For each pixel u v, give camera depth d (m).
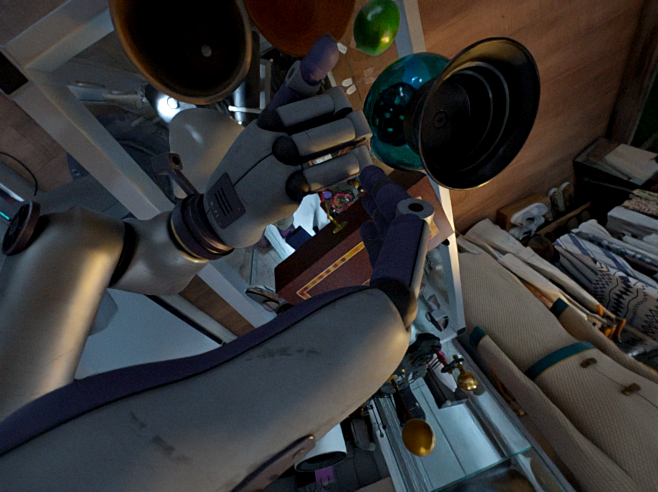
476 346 0.802
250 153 0.151
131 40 0.191
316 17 0.266
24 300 0.150
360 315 0.062
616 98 1.404
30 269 0.152
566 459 0.538
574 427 0.540
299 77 0.148
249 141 0.150
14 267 0.151
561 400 0.601
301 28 0.269
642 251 1.008
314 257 0.385
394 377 0.520
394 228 0.099
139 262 0.204
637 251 1.020
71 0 0.219
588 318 1.017
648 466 0.449
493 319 0.821
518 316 0.795
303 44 0.269
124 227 0.204
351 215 0.394
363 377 0.061
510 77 0.175
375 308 0.065
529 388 0.640
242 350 0.056
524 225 1.564
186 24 0.244
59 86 0.278
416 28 0.300
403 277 0.078
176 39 0.246
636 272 0.965
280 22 0.261
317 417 0.055
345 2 0.245
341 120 0.155
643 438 0.469
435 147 0.238
